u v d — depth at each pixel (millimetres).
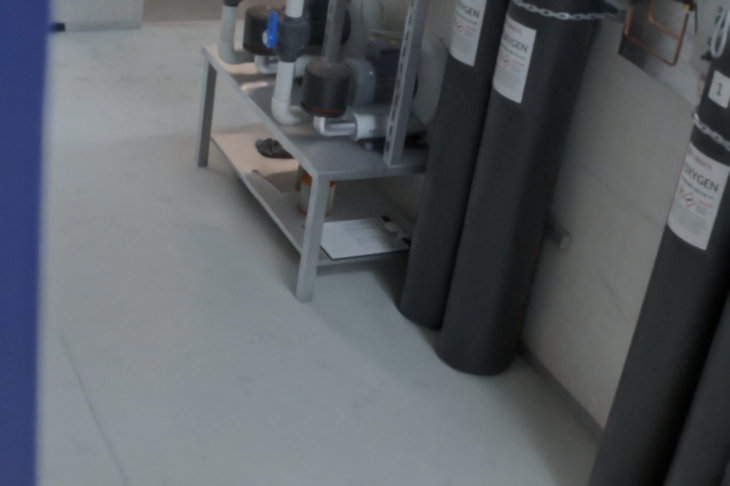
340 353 3731
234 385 3512
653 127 3217
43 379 3392
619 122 3339
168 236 4167
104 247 4043
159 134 4828
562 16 3195
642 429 2982
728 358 2672
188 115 5018
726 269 2753
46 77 186
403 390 3617
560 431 3556
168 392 3435
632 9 3182
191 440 3272
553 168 3437
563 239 3565
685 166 2751
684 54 3065
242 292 3939
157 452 3207
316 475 3230
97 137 4726
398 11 4330
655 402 2939
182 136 4843
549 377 3736
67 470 3088
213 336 3705
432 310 3872
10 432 214
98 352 3543
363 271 4166
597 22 3376
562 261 3630
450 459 3372
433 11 4126
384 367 3703
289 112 3877
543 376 3763
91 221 4174
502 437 3492
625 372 3010
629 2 3170
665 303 2846
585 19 3227
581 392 3605
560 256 3636
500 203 3459
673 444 2985
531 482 3336
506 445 3462
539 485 3329
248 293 3940
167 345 3627
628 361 2998
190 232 4213
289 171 4446
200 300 3862
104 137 4735
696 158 2704
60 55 5364
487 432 3502
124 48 5536
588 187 3488
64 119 4819
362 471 3272
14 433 215
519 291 3606
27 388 211
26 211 195
